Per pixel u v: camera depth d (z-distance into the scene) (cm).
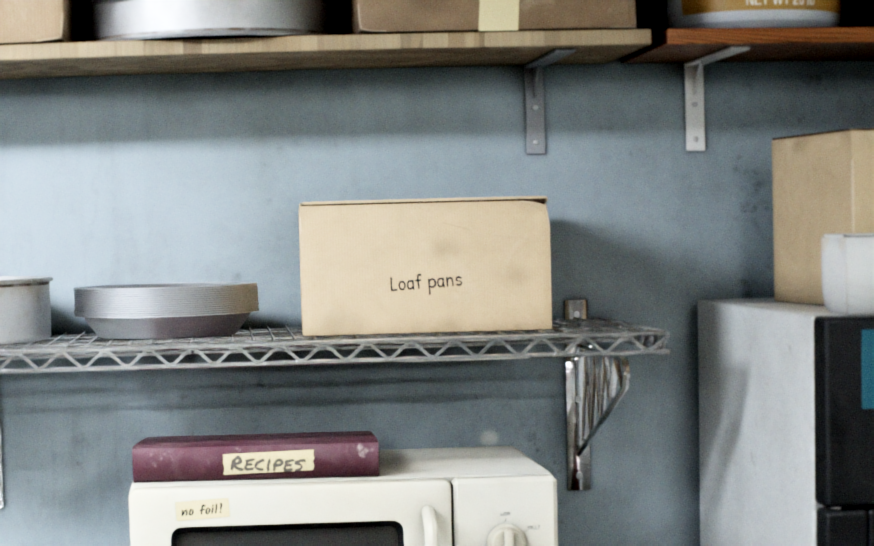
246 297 257.0
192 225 280.9
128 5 249.9
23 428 282.4
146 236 280.9
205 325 254.5
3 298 251.5
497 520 243.2
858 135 238.0
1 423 282.3
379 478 245.6
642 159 281.9
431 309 250.6
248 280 281.7
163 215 280.7
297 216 281.2
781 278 263.0
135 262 281.1
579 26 250.6
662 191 282.3
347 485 242.5
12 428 282.3
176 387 282.5
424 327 250.8
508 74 280.5
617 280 283.1
